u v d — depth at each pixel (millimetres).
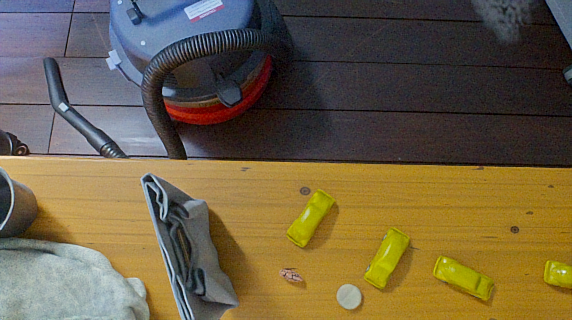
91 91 1063
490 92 1076
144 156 1028
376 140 1040
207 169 441
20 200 383
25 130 1035
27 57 1084
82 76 1073
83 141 1030
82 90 1063
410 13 1130
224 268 416
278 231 426
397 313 408
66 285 388
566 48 1111
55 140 1030
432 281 416
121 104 1055
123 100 1058
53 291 389
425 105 1065
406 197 436
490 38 1115
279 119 1050
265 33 761
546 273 411
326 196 426
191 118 949
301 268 417
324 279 415
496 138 1045
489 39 1114
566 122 1058
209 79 799
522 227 430
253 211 431
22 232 422
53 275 385
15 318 387
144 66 772
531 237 427
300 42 1104
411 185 439
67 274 383
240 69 824
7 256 380
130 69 822
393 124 1050
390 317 407
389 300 411
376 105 1063
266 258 419
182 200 323
